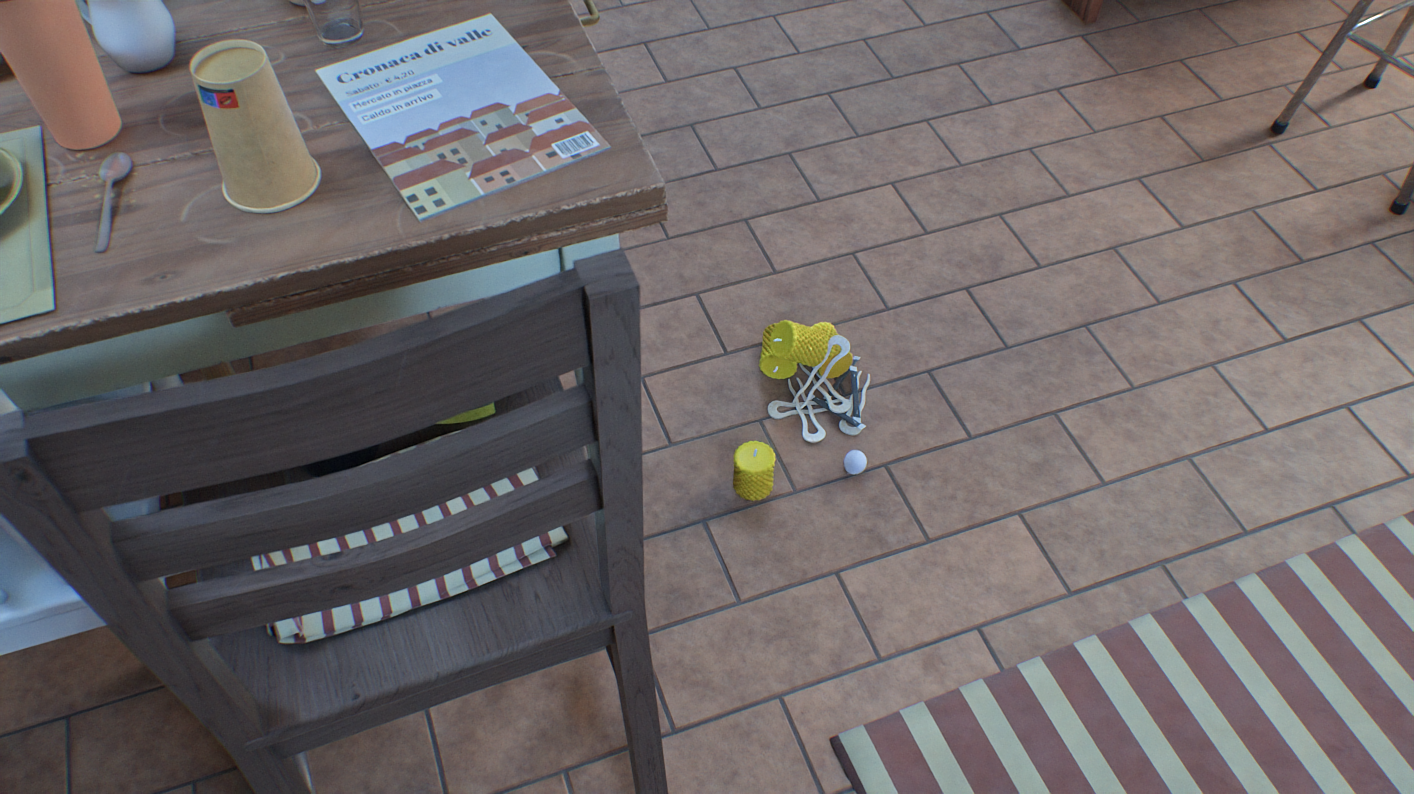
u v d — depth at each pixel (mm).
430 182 1119
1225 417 1903
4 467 676
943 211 2216
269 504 812
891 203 2230
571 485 956
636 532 1041
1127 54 2535
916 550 1743
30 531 730
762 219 2202
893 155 2320
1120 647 1636
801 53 2540
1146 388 1942
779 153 2324
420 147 1152
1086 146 2338
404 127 1171
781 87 2460
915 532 1763
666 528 1768
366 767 1533
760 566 1726
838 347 1917
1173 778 1519
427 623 1157
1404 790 1509
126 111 1194
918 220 2203
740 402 1922
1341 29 2178
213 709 1008
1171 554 1739
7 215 1087
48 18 1045
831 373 1938
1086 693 1593
